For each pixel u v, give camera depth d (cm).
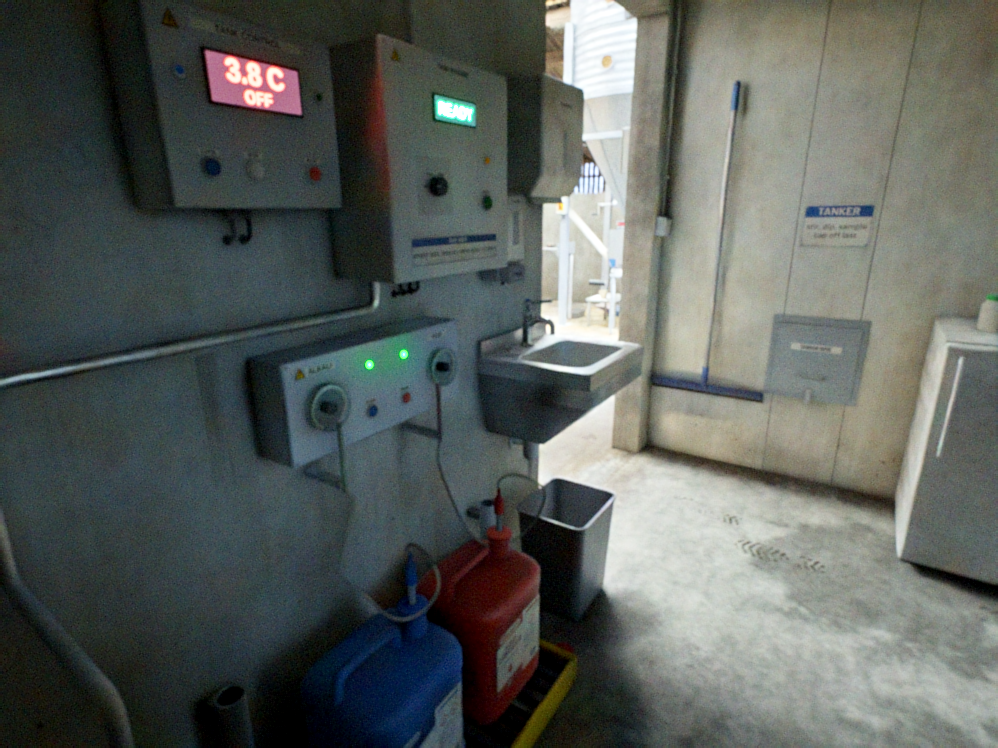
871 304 242.8
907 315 236.8
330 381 106.5
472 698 134.1
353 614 136.8
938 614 184.6
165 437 92.5
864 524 236.4
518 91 151.4
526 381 156.4
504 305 171.9
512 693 141.1
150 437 90.5
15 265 73.3
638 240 277.1
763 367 273.1
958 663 165.1
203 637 104.0
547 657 157.8
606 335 594.6
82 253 79.1
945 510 194.8
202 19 77.1
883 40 220.3
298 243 107.7
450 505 164.2
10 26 69.7
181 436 94.6
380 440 135.1
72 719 87.7
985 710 150.1
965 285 224.2
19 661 80.7
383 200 103.6
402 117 102.1
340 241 112.7
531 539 180.4
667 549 219.9
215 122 80.5
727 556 215.2
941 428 189.7
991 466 184.9
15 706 81.2
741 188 259.7
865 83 226.3
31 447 77.7
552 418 156.4
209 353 96.4
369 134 101.6
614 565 210.3
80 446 82.6
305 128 92.7
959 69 210.6
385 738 101.3
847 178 236.8
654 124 260.0
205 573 102.3
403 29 114.2
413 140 105.2
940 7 209.6
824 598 192.1
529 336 174.5
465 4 136.6
